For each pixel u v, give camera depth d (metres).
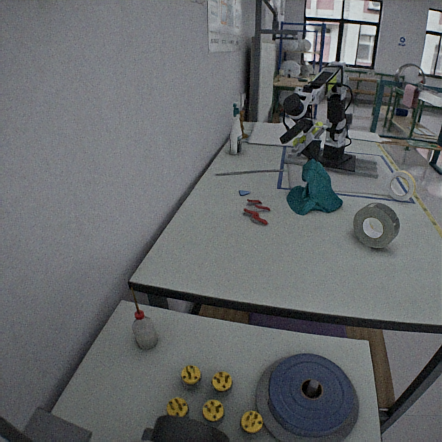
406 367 1.273
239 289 0.704
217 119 1.556
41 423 0.261
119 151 0.678
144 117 0.775
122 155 0.693
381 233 0.837
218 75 1.464
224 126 1.740
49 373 0.488
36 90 0.408
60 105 0.467
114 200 0.683
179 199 1.128
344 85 1.067
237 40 1.790
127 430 0.431
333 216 0.996
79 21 0.466
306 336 0.608
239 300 0.674
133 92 0.700
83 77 0.512
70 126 0.502
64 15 0.427
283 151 1.568
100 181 0.618
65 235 0.524
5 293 0.390
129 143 0.718
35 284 0.454
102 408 0.461
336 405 0.433
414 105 2.958
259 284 0.719
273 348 0.584
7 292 0.394
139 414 0.458
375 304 0.654
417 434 0.980
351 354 0.564
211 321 0.644
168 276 0.741
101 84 0.570
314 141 0.961
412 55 6.589
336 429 0.421
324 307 0.652
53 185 0.480
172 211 1.069
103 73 0.570
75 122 0.513
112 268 0.703
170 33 0.848
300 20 6.798
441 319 0.601
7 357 0.388
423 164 3.658
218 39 1.363
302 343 0.593
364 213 0.825
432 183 3.134
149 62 0.753
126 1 0.593
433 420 1.020
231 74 1.757
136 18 0.649
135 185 0.776
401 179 1.277
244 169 1.347
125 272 0.770
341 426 0.428
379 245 0.818
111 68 0.594
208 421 0.427
